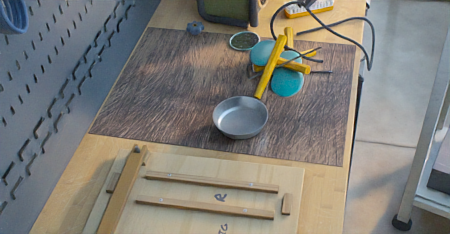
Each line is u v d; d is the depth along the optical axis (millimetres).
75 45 1031
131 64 1266
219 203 947
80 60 1057
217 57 1264
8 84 841
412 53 2715
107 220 906
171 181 987
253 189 957
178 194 967
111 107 1165
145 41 1327
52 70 961
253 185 958
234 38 1307
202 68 1239
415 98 2486
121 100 1179
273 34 1199
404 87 2543
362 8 1370
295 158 1031
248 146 1060
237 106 1119
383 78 2597
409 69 2631
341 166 1010
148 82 1216
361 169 2212
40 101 935
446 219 2018
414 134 2329
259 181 976
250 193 959
